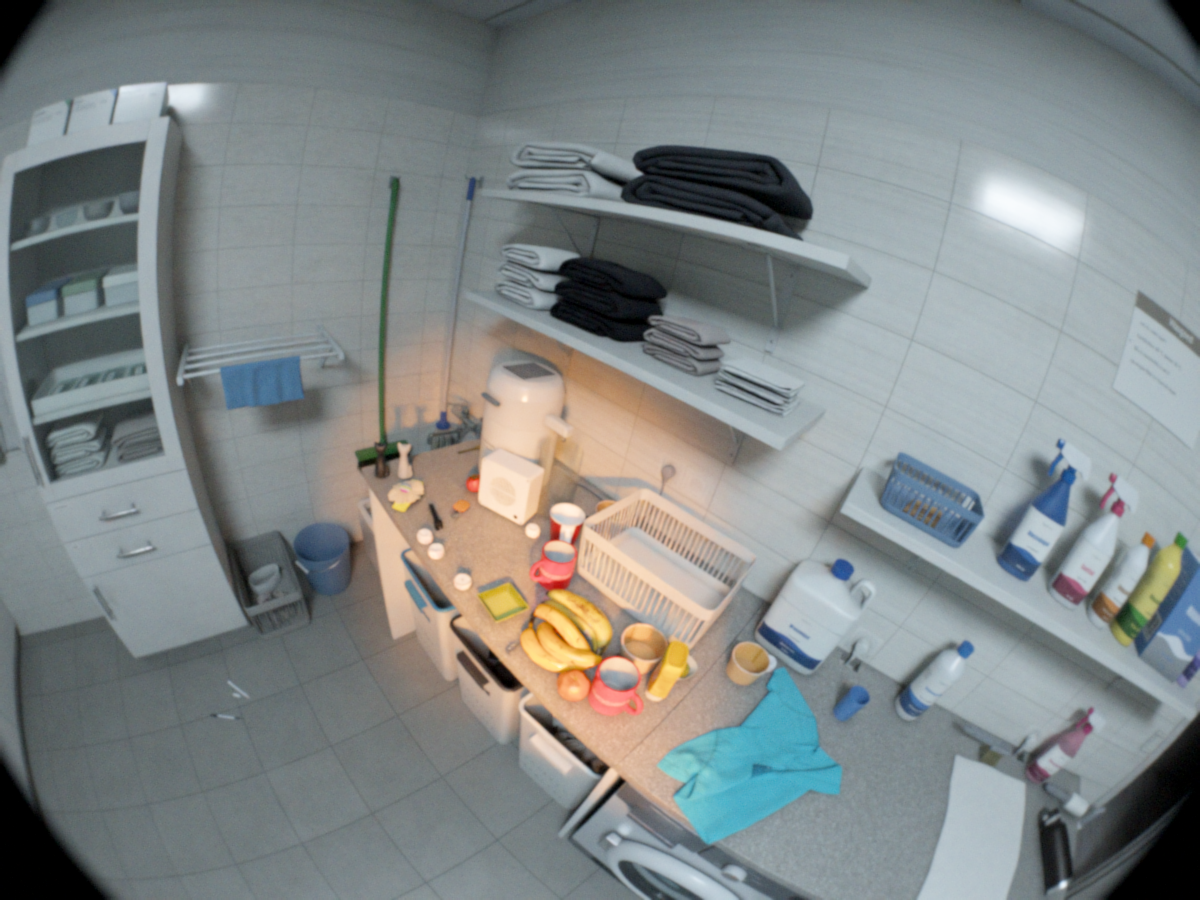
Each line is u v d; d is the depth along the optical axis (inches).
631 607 35.93
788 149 31.21
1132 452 15.15
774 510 38.85
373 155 50.67
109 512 27.00
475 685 46.71
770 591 40.25
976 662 25.43
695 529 41.84
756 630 35.72
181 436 35.88
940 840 14.08
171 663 36.26
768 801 20.43
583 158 34.20
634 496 43.90
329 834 27.69
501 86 54.62
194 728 30.02
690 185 27.76
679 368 33.89
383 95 46.74
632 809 23.33
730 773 22.55
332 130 44.09
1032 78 14.41
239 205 39.29
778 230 25.68
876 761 22.98
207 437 47.45
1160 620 9.10
